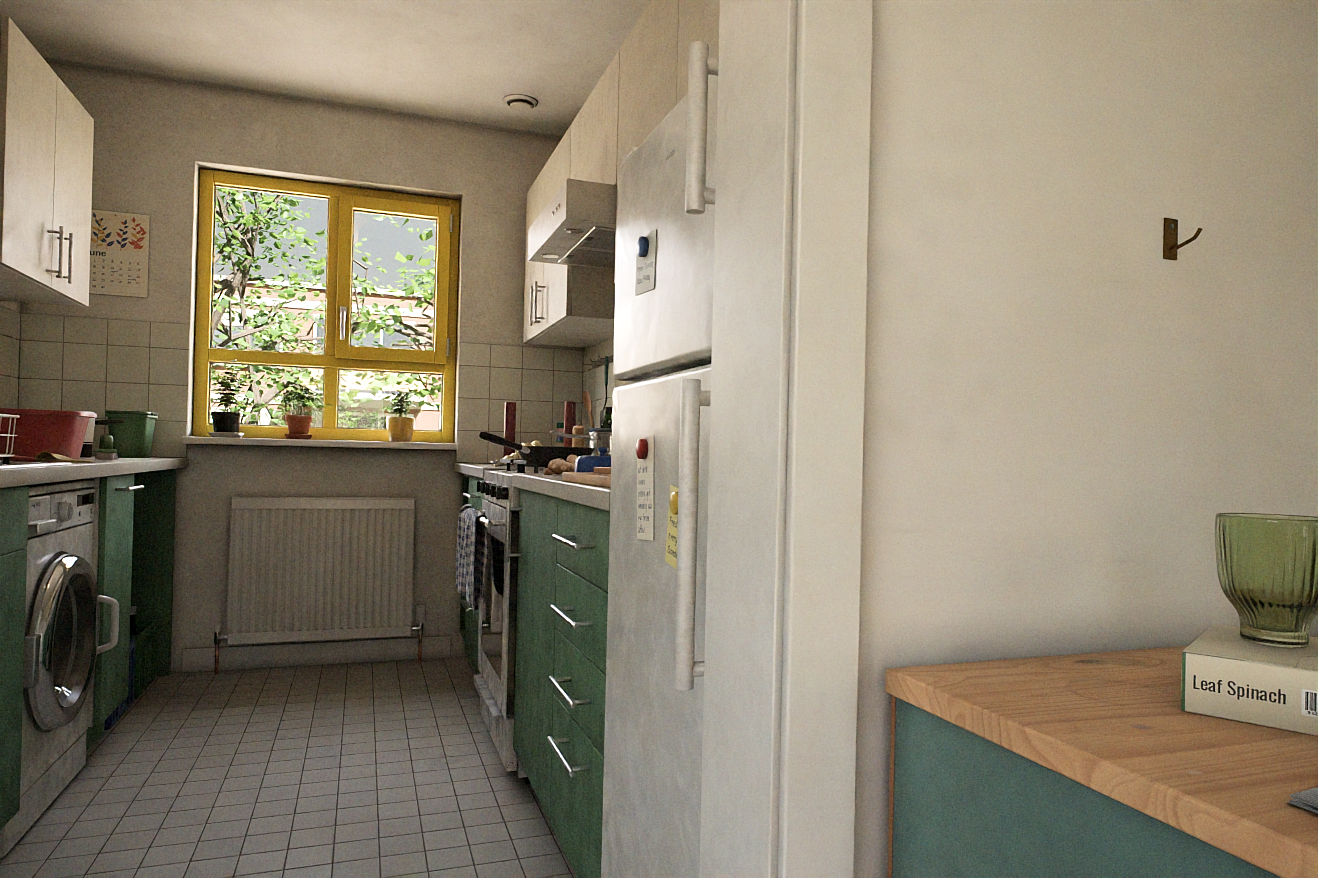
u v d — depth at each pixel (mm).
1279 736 574
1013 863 599
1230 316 903
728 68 839
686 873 1037
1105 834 526
